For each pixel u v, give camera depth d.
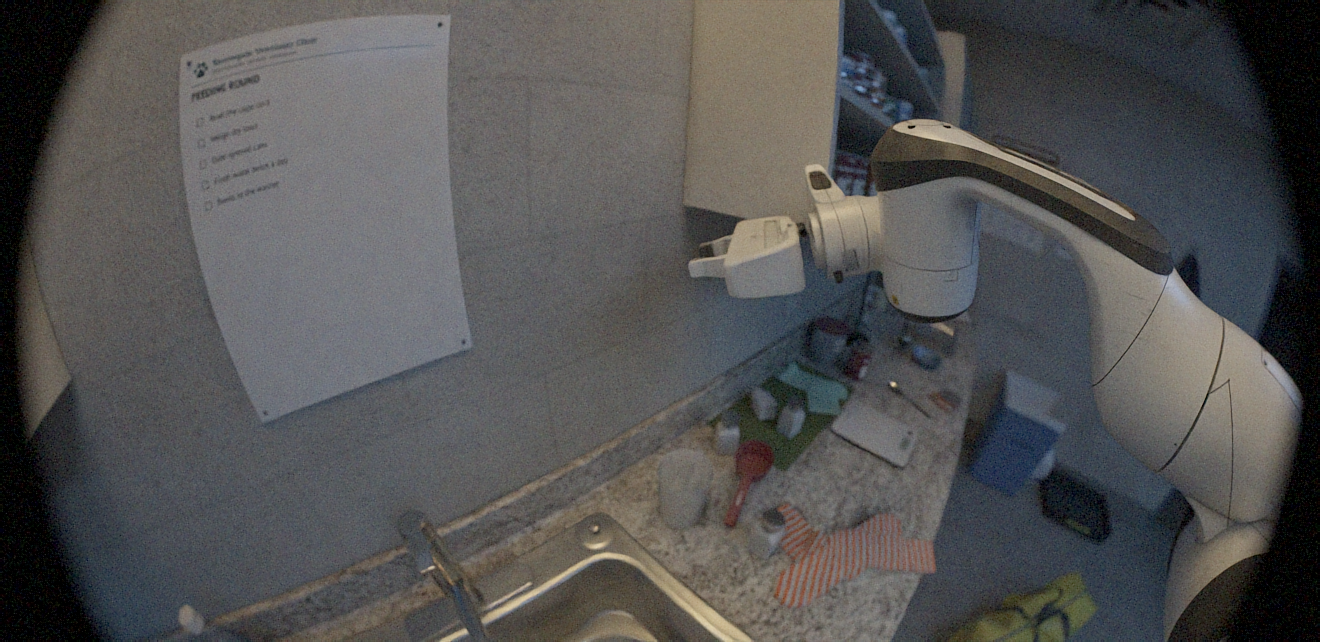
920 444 0.832
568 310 0.549
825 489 0.726
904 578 0.507
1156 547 0.706
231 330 0.220
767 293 0.340
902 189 0.243
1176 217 0.676
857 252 0.352
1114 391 0.114
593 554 0.581
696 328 0.796
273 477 0.280
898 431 0.859
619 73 0.454
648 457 0.804
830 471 0.773
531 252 0.472
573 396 0.615
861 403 0.971
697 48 0.507
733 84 0.489
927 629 0.993
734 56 0.469
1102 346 0.123
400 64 0.267
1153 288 0.086
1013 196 0.167
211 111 0.140
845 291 1.502
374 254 0.326
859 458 0.804
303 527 0.317
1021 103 1.275
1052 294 1.458
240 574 0.232
